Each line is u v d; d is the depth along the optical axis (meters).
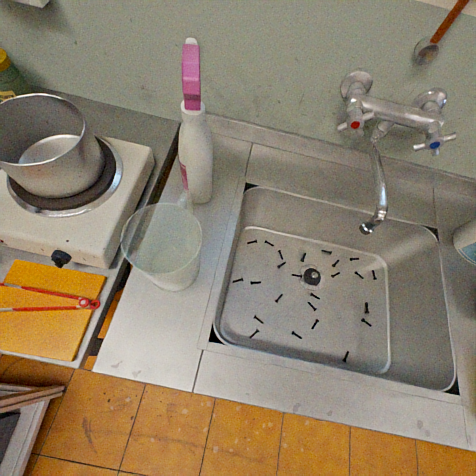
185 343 0.450
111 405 1.127
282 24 0.428
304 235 0.748
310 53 0.459
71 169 0.397
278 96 0.543
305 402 0.438
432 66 0.441
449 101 0.486
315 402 0.440
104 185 0.459
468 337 0.521
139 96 0.610
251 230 0.747
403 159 0.626
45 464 1.024
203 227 0.542
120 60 0.539
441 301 0.555
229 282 0.677
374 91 0.496
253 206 0.664
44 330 0.421
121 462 1.059
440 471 1.186
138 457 1.069
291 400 0.436
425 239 0.630
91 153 0.419
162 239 0.520
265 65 0.492
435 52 0.402
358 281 0.726
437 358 0.531
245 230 0.744
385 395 0.458
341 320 0.676
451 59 0.427
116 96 0.622
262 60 0.485
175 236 0.526
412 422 0.446
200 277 0.500
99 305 0.432
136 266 0.492
